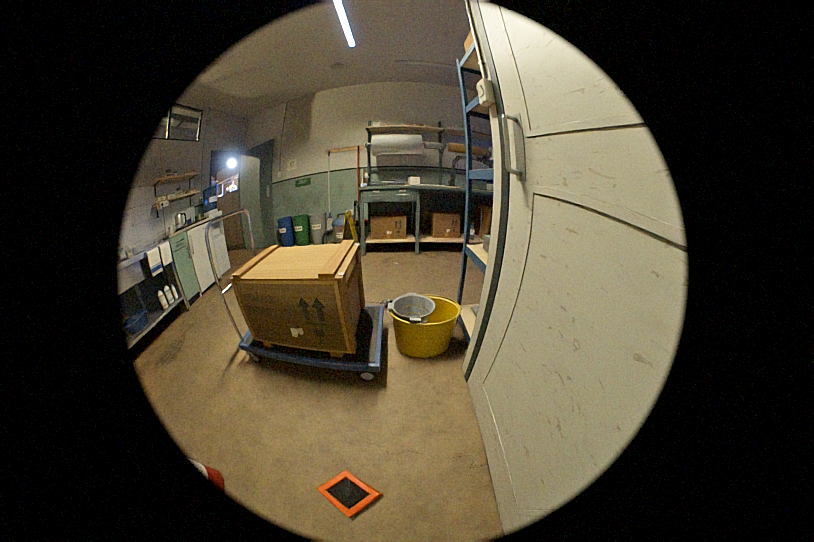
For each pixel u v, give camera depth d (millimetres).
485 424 577
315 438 558
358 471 435
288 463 382
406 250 2757
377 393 857
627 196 115
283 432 534
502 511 173
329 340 818
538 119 273
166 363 482
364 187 2202
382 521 208
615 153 109
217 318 1191
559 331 318
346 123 2443
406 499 312
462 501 275
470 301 1615
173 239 915
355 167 2792
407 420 711
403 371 997
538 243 413
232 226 2973
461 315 1219
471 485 342
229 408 516
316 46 791
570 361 258
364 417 717
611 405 105
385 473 438
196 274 1369
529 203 425
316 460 445
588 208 220
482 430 585
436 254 2620
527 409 357
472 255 1021
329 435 592
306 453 466
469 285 1864
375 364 845
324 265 755
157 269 654
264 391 727
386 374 976
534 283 436
